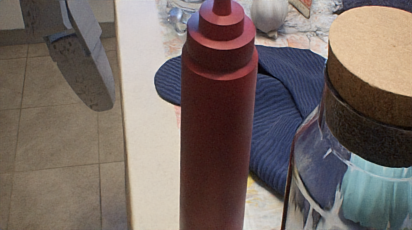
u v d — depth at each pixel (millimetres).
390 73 250
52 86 2284
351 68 251
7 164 1961
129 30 724
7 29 2351
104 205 1849
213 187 412
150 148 570
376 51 262
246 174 427
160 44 704
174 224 502
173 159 561
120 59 679
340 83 260
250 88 385
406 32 275
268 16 702
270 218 510
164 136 584
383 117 249
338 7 788
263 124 595
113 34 2547
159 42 707
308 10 754
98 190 1895
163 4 772
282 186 518
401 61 257
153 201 520
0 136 2060
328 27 749
